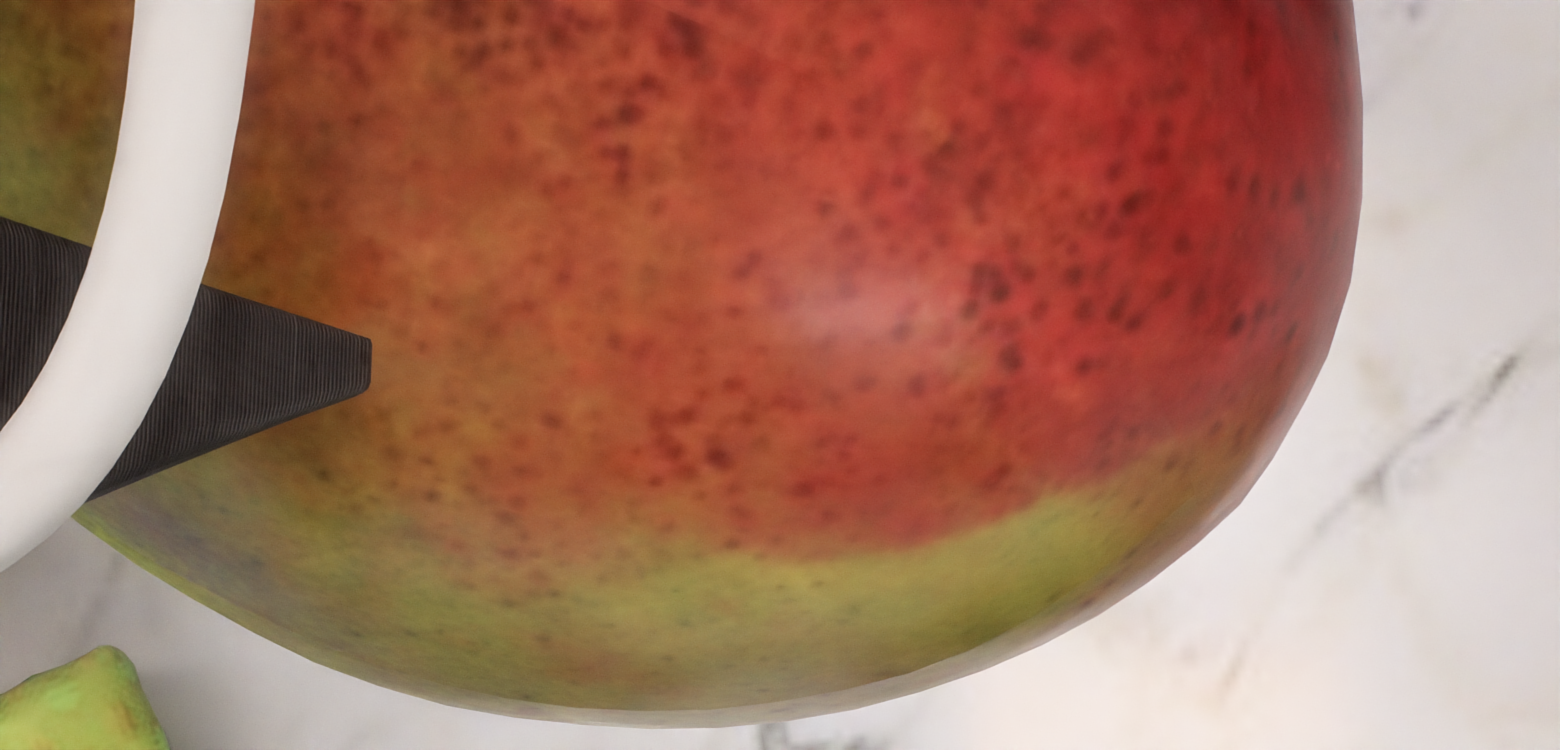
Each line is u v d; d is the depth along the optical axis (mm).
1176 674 539
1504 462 543
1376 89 548
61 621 540
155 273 162
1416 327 544
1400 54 548
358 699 539
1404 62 548
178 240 161
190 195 159
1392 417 543
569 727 538
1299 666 540
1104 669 539
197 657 539
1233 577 541
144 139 157
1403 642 540
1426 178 547
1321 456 543
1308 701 539
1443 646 540
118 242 161
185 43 154
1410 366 544
